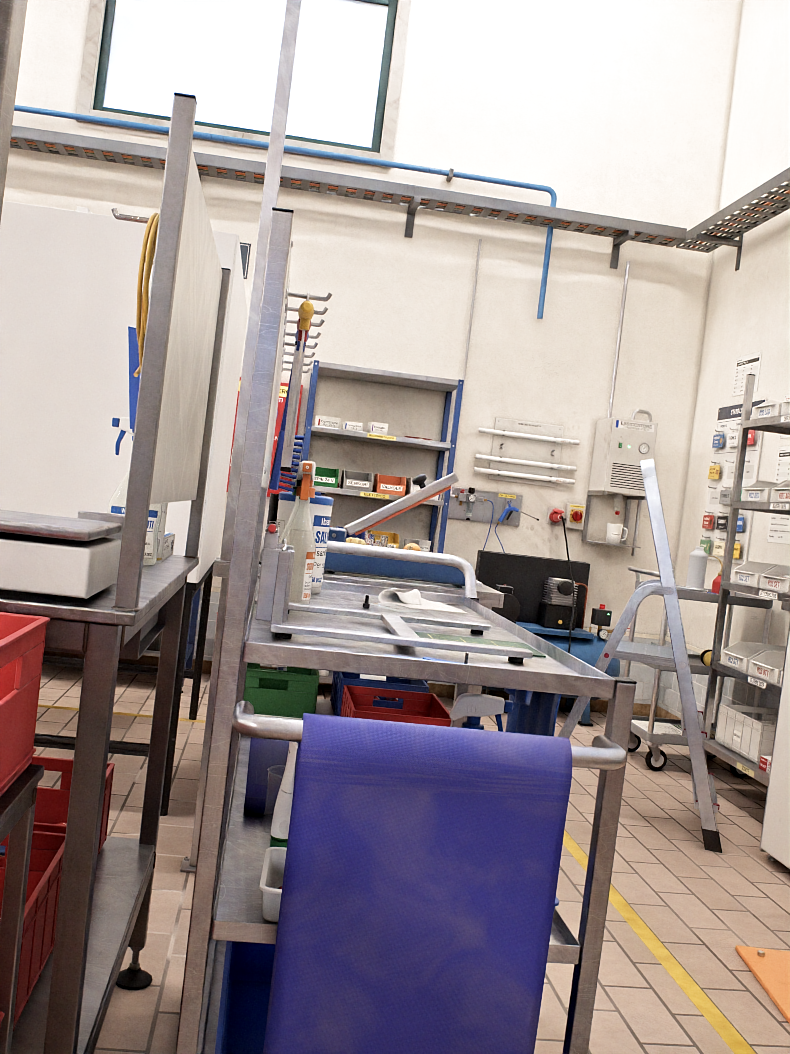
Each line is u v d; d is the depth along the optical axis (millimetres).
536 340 5891
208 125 5704
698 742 3588
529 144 5846
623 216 5922
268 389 1184
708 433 5773
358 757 1107
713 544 5511
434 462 5851
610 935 2699
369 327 5783
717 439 5556
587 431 5943
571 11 5846
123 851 2069
